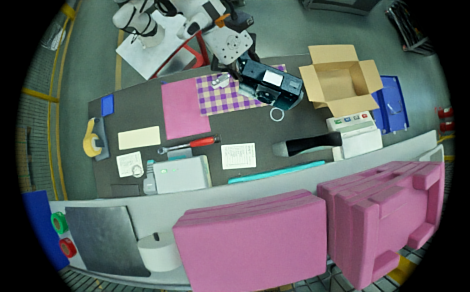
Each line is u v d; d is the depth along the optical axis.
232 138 0.894
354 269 0.232
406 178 0.258
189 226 0.308
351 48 0.779
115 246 0.402
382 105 1.552
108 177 0.883
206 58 1.504
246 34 0.459
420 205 0.254
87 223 0.404
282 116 0.897
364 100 0.762
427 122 1.715
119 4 1.242
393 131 1.652
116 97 0.901
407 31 1.559
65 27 1.763
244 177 0.827
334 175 0.430
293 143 0.894
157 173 0.719
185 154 0.798
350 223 0.257
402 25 1.548
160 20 1.067
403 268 0.278
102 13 1.762
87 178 1.672
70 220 0.403
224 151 0.890
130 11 0.692
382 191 0.250
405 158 0.432
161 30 1.016
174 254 0.350
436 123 1.717
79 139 1.689
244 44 0.469
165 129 0.894
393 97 1.715
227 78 0.856
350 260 0.253
